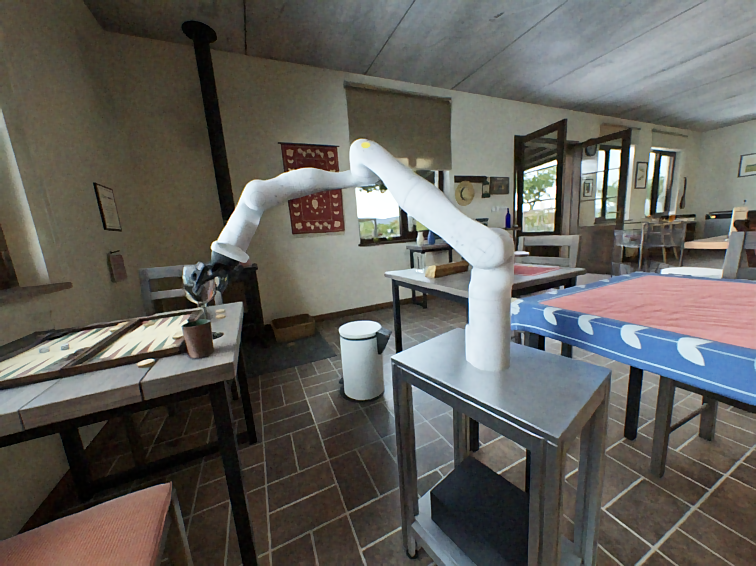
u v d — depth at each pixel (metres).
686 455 1.124
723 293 0.792
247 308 2.414
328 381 1.907
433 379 0.629
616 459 1.130
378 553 0.862
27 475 1.000
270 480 1.154
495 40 2.713
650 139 5.693
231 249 0.712
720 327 0.570
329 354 2.330
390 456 1.231
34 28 1.400
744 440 1.175
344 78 3.050
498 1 2.239
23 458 0.994
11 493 0.933
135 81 2.352
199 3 2.049
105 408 0.571
